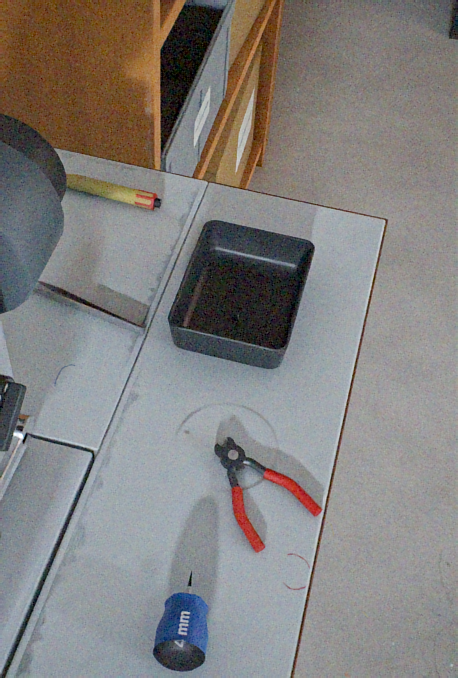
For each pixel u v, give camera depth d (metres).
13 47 0.992
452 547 1.497
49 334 0.758
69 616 0.610
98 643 0.600
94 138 1.058
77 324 0.766
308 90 2.251
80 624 0.607
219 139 1.601
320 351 0.762
